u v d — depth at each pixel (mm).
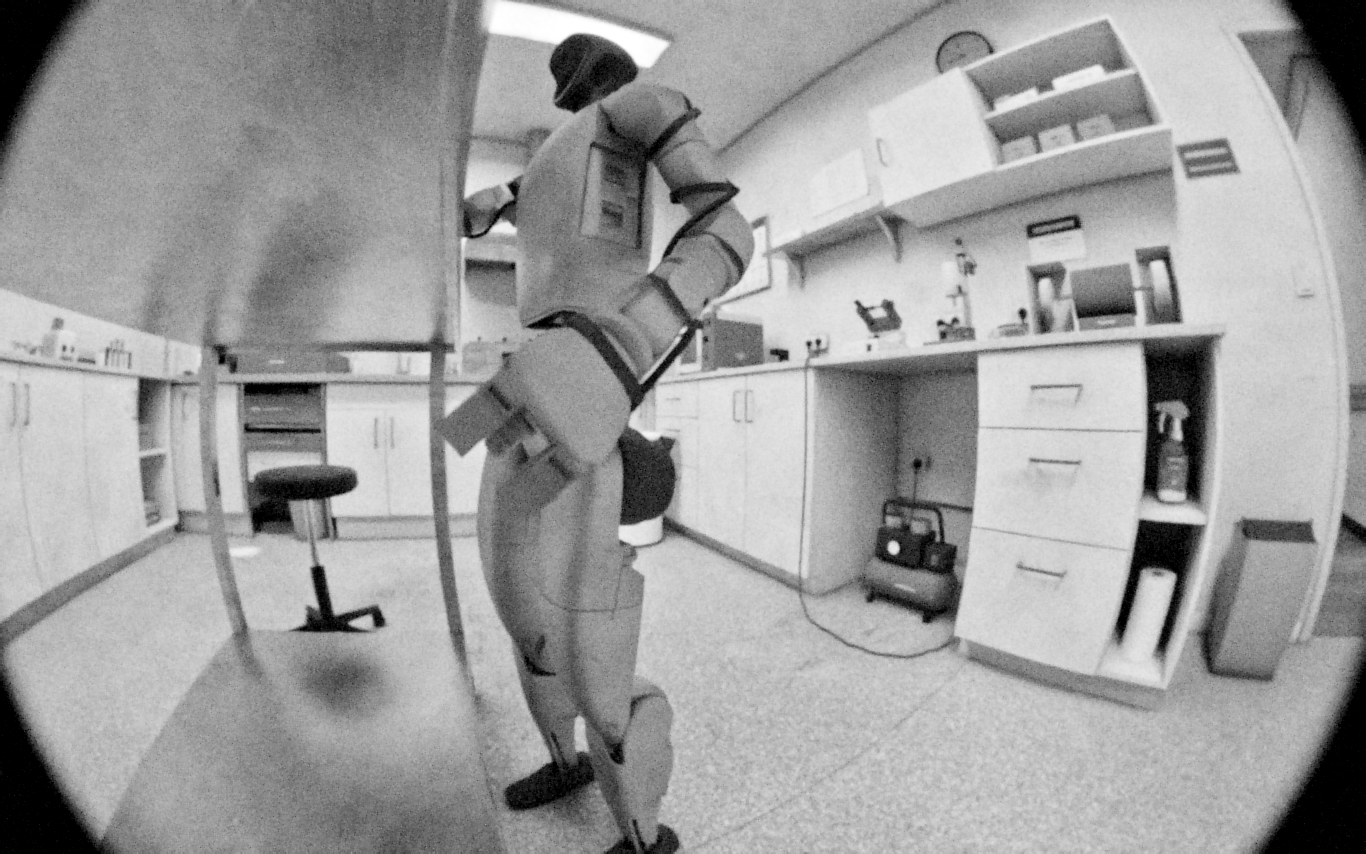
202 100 64
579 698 363
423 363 2488
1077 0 603
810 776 609
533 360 237
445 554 812
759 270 2648
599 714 370
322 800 253
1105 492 612
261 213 177
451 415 231
